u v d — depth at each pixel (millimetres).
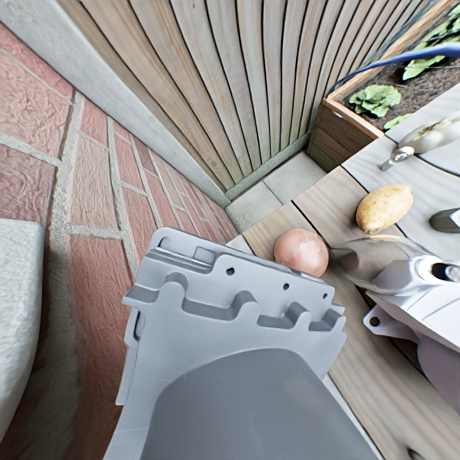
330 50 430
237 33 295
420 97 467
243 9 264
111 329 94
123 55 237
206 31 268
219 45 299
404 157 135
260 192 1108
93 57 210
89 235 123
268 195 1079
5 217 72
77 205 126
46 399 54
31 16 178
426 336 103
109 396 67
